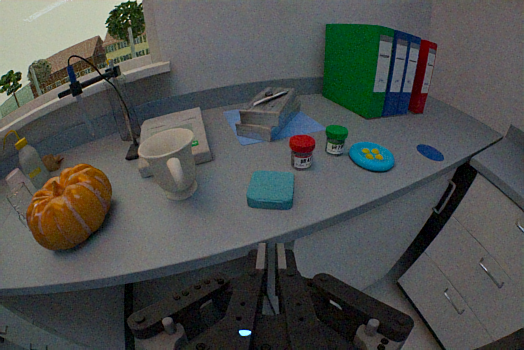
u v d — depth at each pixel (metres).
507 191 0.350
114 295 0.815
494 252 0.402
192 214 0.342
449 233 0.596
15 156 0.495
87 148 0.597
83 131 0.610
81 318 0.506
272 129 0.507
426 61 0.569
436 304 0.652
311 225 0.320
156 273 0.267
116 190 0.399
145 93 0.655
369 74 0.561
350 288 0.093
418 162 0.439
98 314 0.621
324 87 0.814
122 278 0.250
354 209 0.341
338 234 0.401
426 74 0.607
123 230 0.311
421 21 0.788
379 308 0.075
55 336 0.340
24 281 0.194
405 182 0.382
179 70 0.655
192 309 0.084
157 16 0.509
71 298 0.503
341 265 0.529
